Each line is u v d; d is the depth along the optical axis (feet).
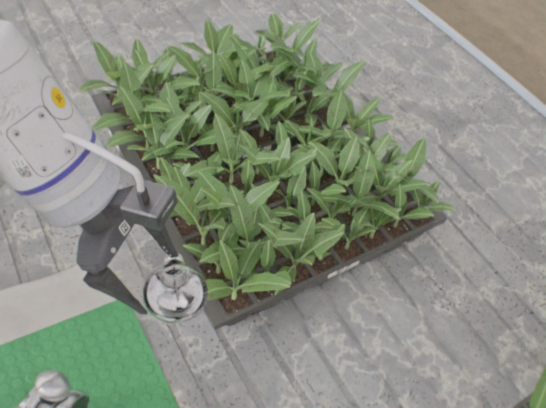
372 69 4.917
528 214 3.965
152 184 1.792
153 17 5.084
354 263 3.284
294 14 5.383
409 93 4.786
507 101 4.859
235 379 2.922
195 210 3.089
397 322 3.260
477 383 3.054
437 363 3.108
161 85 4.150
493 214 3.924
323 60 4.959
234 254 2.879
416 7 5.659
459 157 4.282
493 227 3.841
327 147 3.681
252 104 3.735
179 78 3.820
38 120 1.550
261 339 3.094
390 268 3.513
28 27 4.804
